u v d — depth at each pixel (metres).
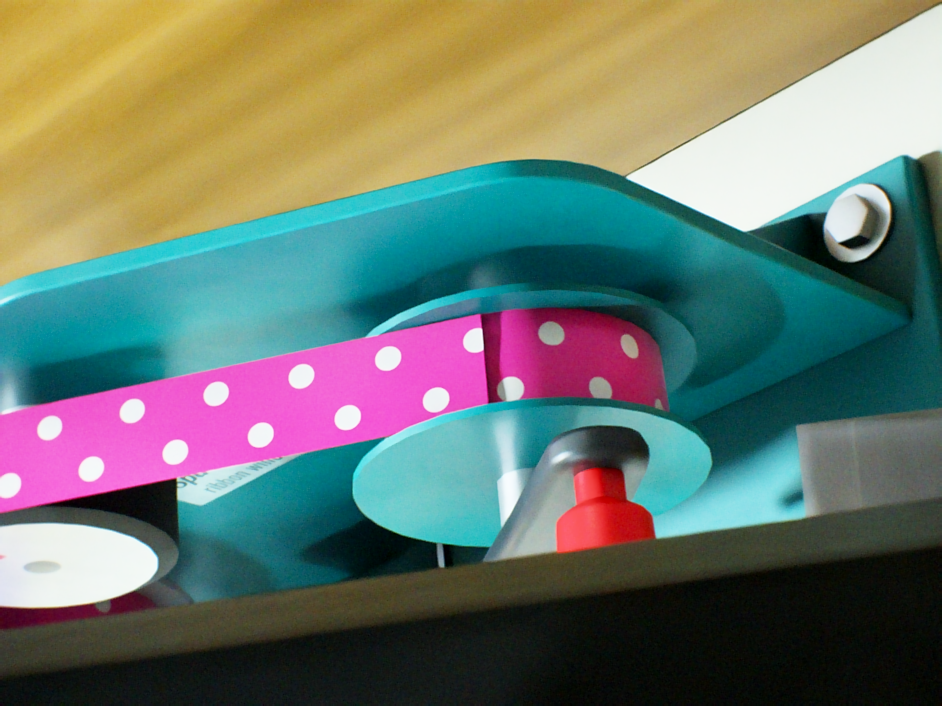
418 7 0.570
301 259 0.505
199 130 0.613
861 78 0.601
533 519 0.481
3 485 0.525
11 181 0.628
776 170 0.613
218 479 0.608
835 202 0.578
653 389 0.516
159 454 0.517
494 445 0.505
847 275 0.576
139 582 0.567
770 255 0.523
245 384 0.518
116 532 0.538
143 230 0.658
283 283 0.515
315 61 0.588
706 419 0.597
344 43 0.582
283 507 0.629
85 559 0.550
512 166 0.483
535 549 0.496
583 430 0.457
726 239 0.513
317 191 0.646
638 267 0.521
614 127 0.628
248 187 0.641
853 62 0.604
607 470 0.459
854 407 0.564
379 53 0.587
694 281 0.529
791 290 0.537
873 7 0.586
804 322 0.553
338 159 0.631
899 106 0.589
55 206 0.642
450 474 0.518
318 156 0.629
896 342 0.560
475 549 0.645
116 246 0.665
